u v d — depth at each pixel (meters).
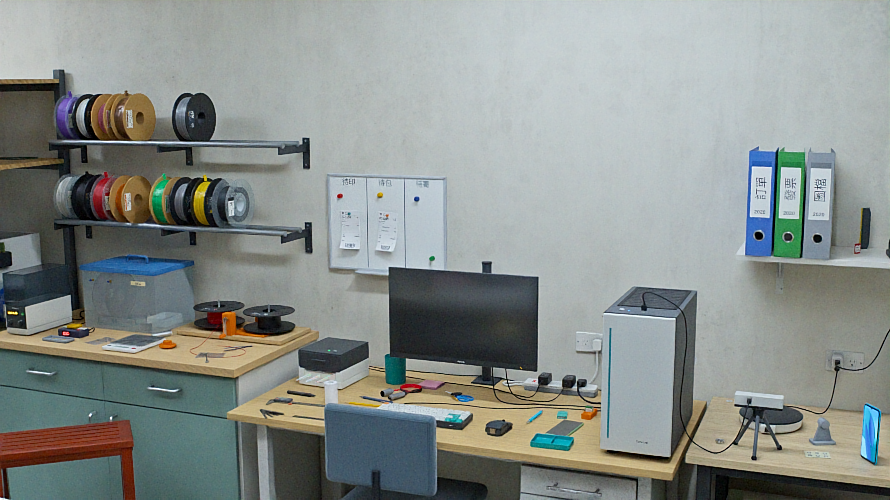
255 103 3.961
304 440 3.963
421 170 3.741
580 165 3.512
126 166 4.246
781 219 3.022
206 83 4.032
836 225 3.226
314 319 4.016
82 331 3.896
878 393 3.257
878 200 3.166
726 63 3.275
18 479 3.968
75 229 4.406
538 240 3.613
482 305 3.391
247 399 3.563
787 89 3.216
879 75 3.107
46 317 4.002
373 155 3.805
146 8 4.084
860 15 3.100
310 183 3.925
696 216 3.390
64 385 3.793
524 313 3.339
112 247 4.343
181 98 3.882
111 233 4.333
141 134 4.031
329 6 3.775
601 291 3.556
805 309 3.303
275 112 3.934
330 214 3.899
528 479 3.073
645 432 2.895
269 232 3.796
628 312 2.897
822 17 3.142
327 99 3.840
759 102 3.255
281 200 3.986
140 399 3.662
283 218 3.996
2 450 3.270
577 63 3.459
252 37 3.920
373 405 3.430
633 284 3.508
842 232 3.222
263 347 3.748
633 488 2.951
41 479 3.919
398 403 3.467
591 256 3.549
